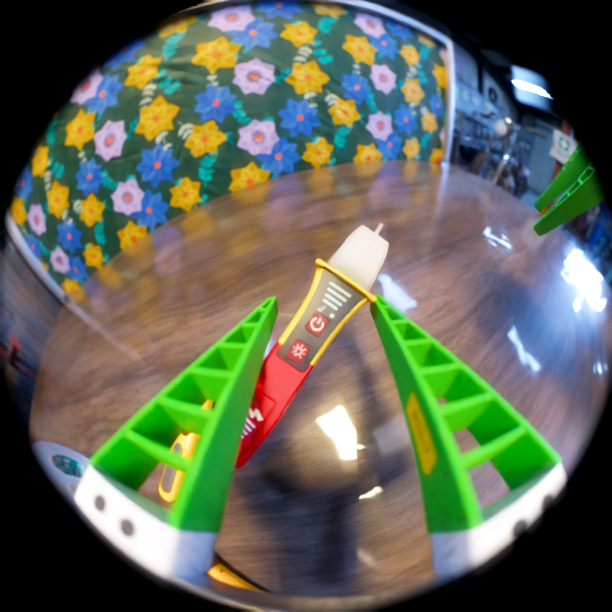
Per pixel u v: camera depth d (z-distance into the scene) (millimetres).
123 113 170
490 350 127
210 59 174
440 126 491
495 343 130
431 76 296
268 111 359
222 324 190
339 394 134
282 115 380
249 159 452
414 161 587
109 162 244
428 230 252
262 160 469
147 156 305
